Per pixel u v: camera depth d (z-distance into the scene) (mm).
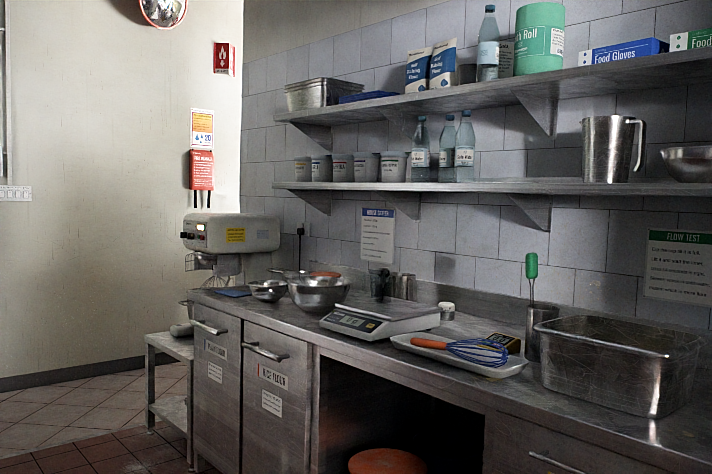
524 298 2014
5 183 3582
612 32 1769
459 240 2252
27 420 3239
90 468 2707
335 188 2357
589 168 1615
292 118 2578
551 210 1941
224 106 4540
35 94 3652
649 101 1693
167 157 4266
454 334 1863
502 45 1963
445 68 2018
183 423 2835
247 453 2208
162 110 4211
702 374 1410
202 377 2484
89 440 3009
